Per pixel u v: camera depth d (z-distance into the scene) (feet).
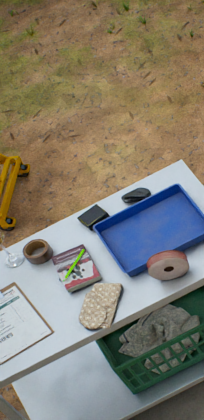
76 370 16.079
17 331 14.010
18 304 14.266
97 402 15.653
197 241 14.006
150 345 15.895
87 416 15.563
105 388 15.755
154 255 13.583
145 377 15.628
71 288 14.060
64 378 16.055
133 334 16.041
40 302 14.201
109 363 15.030
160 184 14.820
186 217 14.341
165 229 14.321
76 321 13.858
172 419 15.910
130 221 14.570
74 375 16.037
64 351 13.706
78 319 13.765
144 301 13.744
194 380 15.419
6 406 14.227
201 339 15.741
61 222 14.917
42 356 13.686
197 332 15.699
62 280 14.159
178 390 15.426
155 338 15.910
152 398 15.438
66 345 13.682
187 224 14.267
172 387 15.452
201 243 14.032
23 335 13.945
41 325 13.959
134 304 13.761
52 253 14.611
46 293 14.261
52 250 14.630
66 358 16.256
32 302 14.238
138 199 14.676
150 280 13.912
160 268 13.608
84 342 13.729
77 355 16.232
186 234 14.174
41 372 16.233
